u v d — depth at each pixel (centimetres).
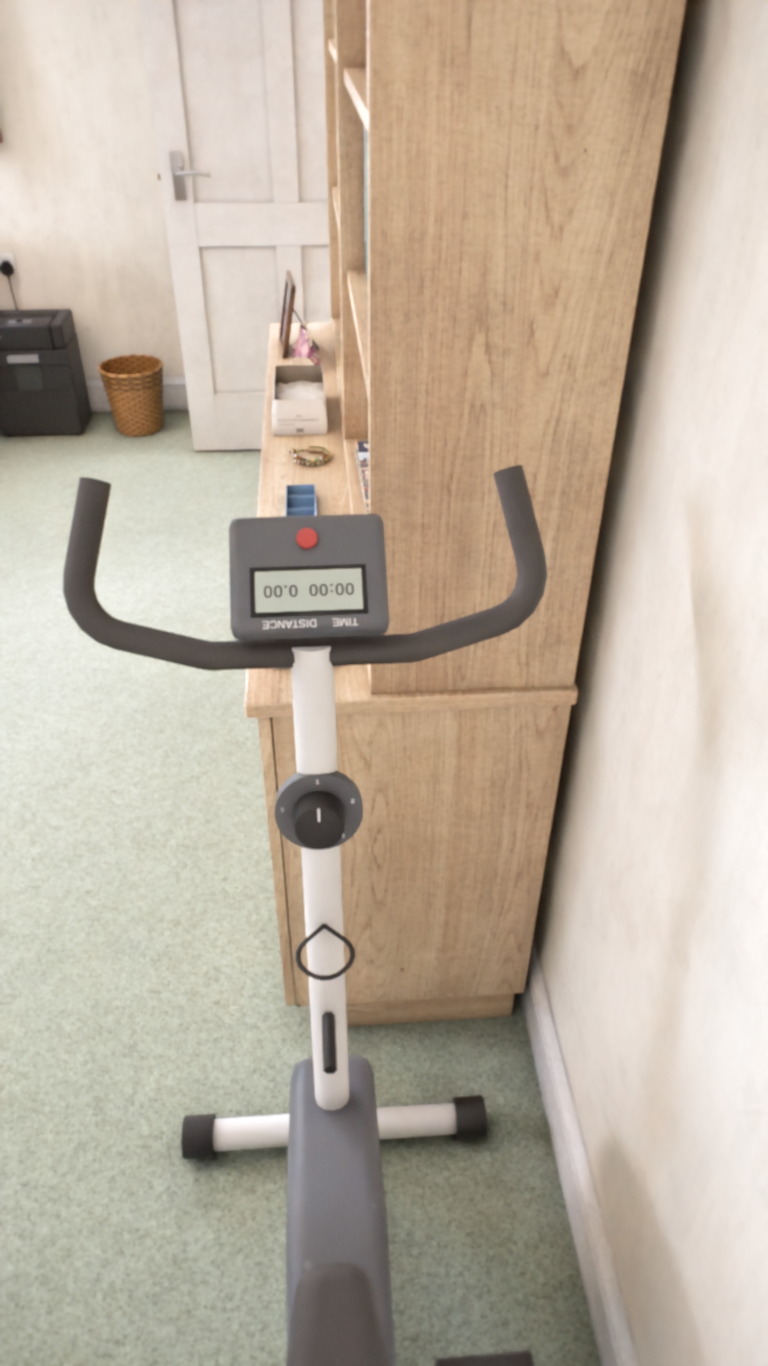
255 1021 174.5
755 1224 84.3
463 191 89.8
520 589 91.1
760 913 80.8
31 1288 138.9
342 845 143.2
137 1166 153.2
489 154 88.0
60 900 197.1
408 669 124.2
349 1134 110.5
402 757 133.1
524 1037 172.2
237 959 185.5
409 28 81.6
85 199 366.6
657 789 104.7
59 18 331.5
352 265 170.4
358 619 87.0
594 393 103.0
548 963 161.7
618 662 116.7
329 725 92.8
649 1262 114.3
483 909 155.1
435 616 119.3
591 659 128.3
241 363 362.2
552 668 125.9
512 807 141.0
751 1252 85.3
